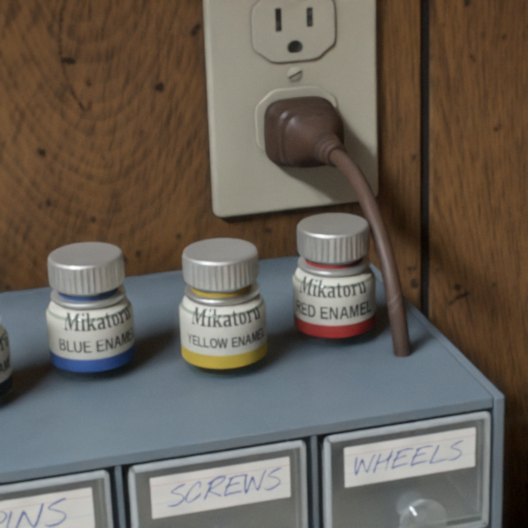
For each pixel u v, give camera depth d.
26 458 0.471
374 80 0.628
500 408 0.502
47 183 0.611
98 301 0.513
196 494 0.481
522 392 0.701
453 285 0.674
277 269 0.616
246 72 0.612
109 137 0.611
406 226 0.658
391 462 0.496
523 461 0.714
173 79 0.610
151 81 0.608
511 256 0.677
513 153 0.660
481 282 0.677
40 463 0.467
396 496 0.539
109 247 0.523
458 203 0.661
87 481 0.473
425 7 0.630
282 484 0.488
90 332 0.513
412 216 0.658
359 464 0.493
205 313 0.512
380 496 0.539
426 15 0.632
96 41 0.597
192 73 0.612
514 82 0.650
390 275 0.531
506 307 0.684
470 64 0.642
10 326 0.570
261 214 0.639
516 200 0.668
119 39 0.600
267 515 0.528
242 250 0.516
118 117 0.610
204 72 0.613
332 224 0.538
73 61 0.598
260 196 0.631
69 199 0.616
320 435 0.499
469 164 0.657
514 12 0.639
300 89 0.619
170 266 0.636
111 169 0.616
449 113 0.646
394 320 0.530
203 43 0.609
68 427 0.490
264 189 0.630
